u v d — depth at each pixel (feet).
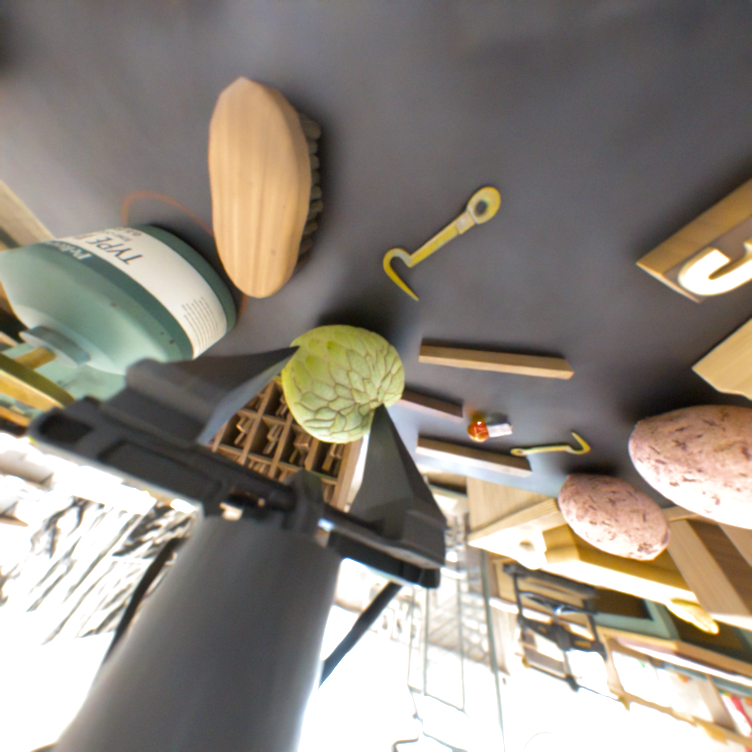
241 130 0.303
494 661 5.408
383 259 0.501
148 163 0.485
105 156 0.497
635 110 0.288
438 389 0.758
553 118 0.308
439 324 0.581
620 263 0.400
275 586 0.188
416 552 0.307
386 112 0.344
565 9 0.254
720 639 4.647
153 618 0.171
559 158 0.332
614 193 0.343
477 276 0.476
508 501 1.731
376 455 0.457
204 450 0.271
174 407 0.249
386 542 0.307
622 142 0.308
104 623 9.639
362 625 0.319
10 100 0.467
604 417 0.659
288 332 0.749
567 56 0.274
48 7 0.357
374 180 0.406
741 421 0.452
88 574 8.815
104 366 0.529
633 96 0.281
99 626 9.475
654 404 0.585
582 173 0.337
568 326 0.501
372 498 0.403
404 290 0.528
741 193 0.303
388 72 0.317
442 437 0.968
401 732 9.108
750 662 4.157
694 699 9.675
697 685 5.071
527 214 0.386
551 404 0.676
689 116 0.281
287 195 0.345
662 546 0.683
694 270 0.326
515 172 0.354
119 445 0.238
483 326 0.553
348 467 0.851
